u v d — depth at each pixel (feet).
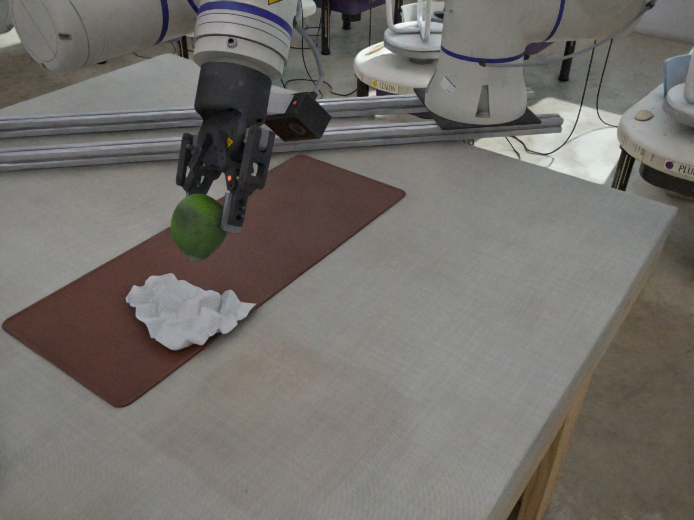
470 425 2.337
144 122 4.233
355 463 2.198
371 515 2.043
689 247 7.983
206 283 2.954
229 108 2.217
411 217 3.448
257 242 3.223
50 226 3.316
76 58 2.165
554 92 11.940
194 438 2.269
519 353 2.638
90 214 3.413
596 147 10.150
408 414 2.373
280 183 3.698
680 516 5.029
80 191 3.600
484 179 3.795
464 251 3.207
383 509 2.061
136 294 2.801
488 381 2.511
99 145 3.841
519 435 2.305
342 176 3.777
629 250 3.240
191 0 2.372
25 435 2.266
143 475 2.145
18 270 3.017
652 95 8.224
